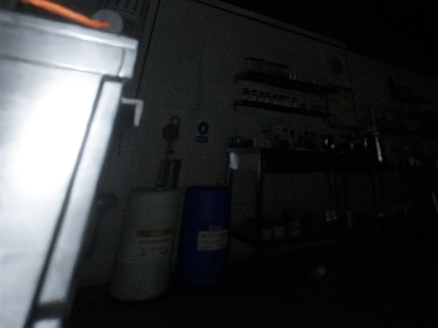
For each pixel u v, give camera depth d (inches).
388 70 193.17
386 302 70.63
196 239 77.27
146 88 100.84
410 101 190.67
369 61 185.08
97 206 67.46
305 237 88.31
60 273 7.41
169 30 115.19
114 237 79.45
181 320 58.92
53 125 8.50
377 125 152.35
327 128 140.64
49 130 8.40
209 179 99.88
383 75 187.32
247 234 87.16
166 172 83.47
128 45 10.71
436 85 215.11
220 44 126.13
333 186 125.58
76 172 8.48
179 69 110.63
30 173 7.79
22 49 8.85
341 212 113.46
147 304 64.51
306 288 76.28
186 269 74.58
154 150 94.07
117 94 9.91
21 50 8.82
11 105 8.16
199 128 105.32
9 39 8.77
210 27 126.94
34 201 7.61
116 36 10.61
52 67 9.09
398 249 114.93
